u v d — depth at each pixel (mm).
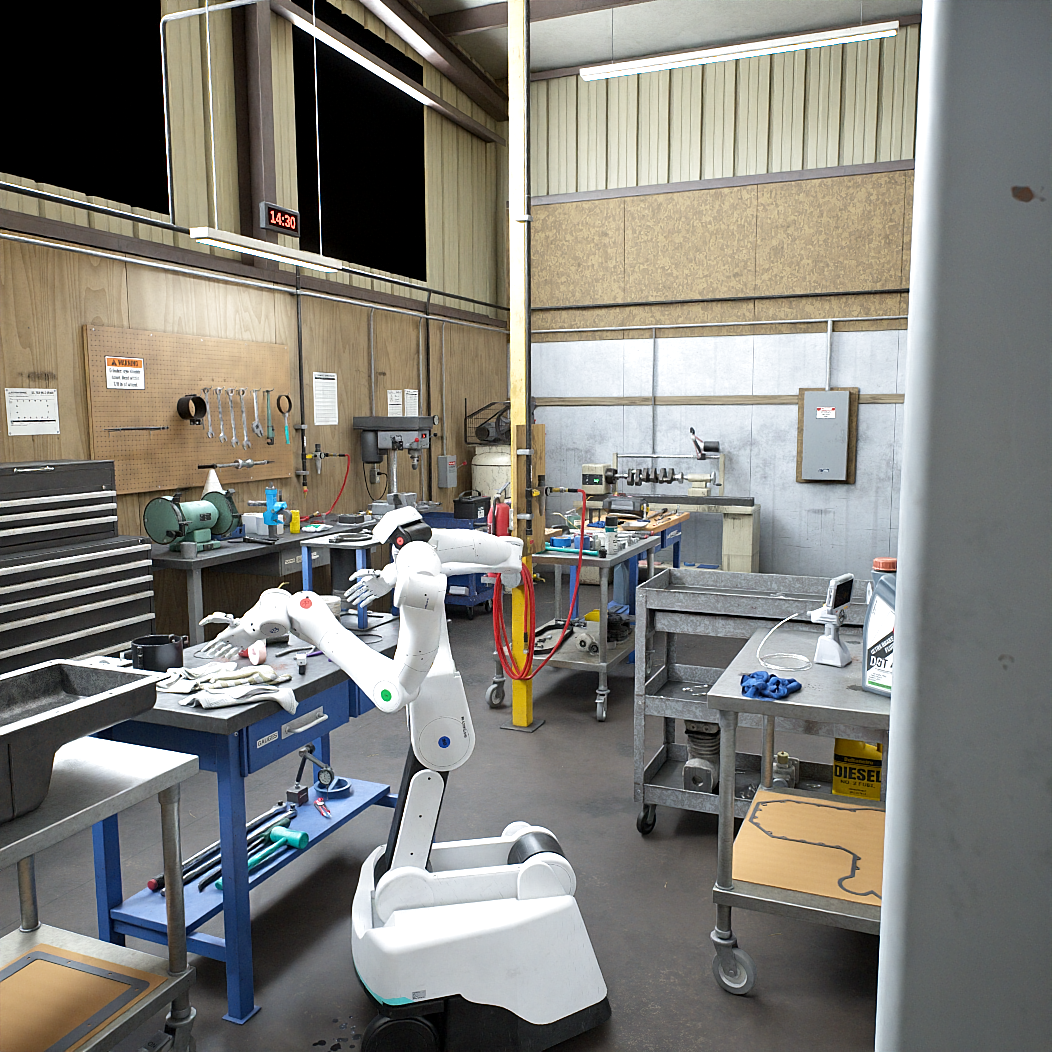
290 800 3339
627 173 8936
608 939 2880
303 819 3227
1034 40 117
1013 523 124
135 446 5000
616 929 2936
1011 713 127
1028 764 127
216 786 4075
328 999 2590
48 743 1928
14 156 4517
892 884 137
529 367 4423
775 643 3045
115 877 2660
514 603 4752
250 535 5490
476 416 8348
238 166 5956
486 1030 2244
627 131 8890
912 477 129
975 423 125
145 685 2116
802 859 2749
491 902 2369
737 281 8449
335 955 2800
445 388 8239
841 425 8123
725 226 8434
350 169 7104
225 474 5654
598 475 8689
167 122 5063
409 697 2183
